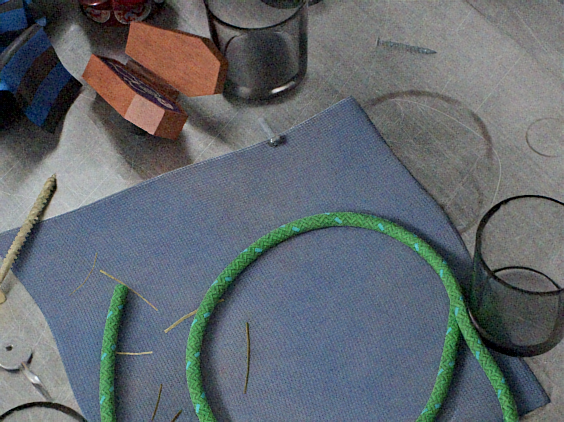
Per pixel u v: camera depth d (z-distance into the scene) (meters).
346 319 1.014
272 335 1.011
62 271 1.048
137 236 1.060
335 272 1.034
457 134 1.091
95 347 1.014
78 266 1.050
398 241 1.045
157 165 1.093
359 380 0.990
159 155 1.097
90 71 1.108
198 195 1.075
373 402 0.981
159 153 1.098
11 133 1.117
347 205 1.063
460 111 1.102
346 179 1.075
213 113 1.115
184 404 0.988
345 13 1.159
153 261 1.048
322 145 1.092
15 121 1.123
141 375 1.001
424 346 1.000
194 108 1.118
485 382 0.983
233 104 1.118
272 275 1.036
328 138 1.094
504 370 0.986
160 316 1.024
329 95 1.117
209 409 0.976
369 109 1.108
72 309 1.031
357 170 1.078
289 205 1.066
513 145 1.083
